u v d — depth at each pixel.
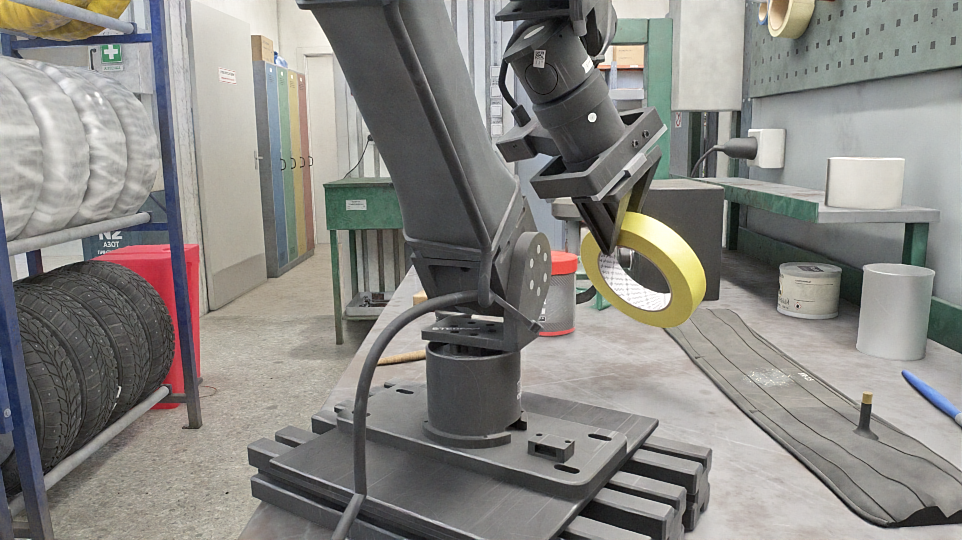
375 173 4.190
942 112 0.781
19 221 1.756
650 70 1.168
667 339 0.809
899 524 0.403
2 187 1.641
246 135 5.124
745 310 0.936
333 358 3.541
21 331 1.808
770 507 0.434
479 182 0.363
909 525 0.404
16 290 1.990
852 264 1.000
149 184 2.399
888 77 0.874
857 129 0.977
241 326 4.188
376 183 3.583
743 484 0.465
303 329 4.103
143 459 2.404
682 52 1.432
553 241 4.382
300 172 6.362
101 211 2.168
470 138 0.350
